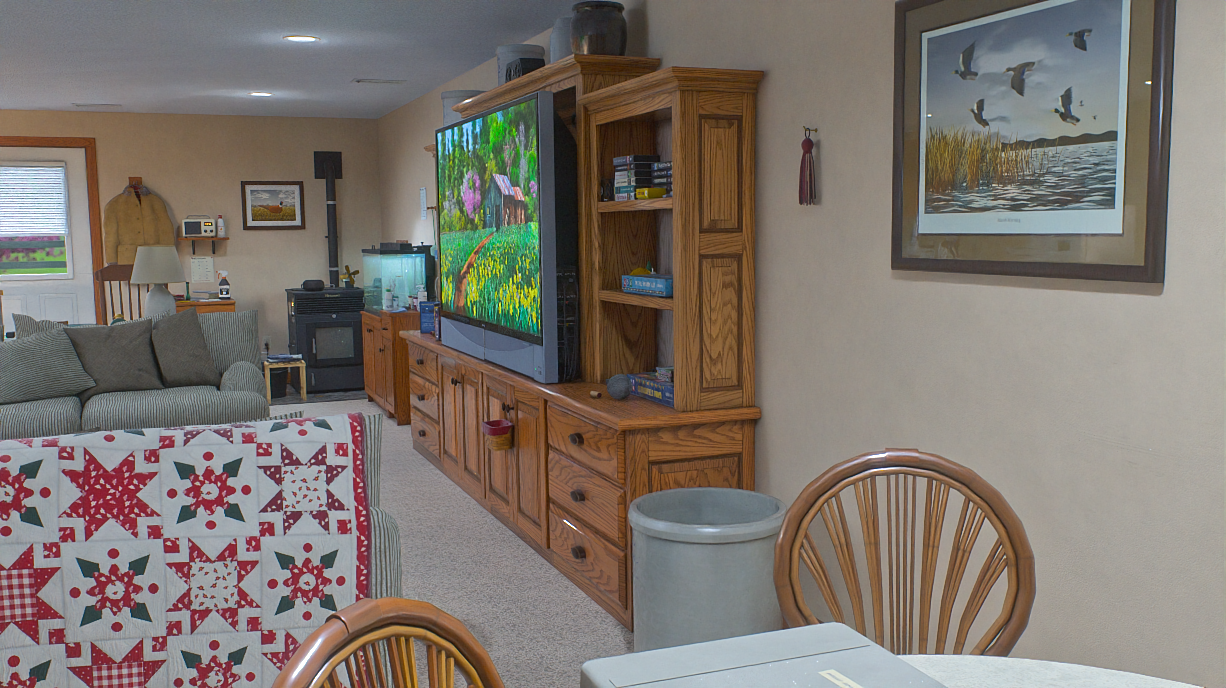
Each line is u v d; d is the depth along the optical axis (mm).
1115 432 2337
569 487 4080
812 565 2069
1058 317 2469
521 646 3542
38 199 8819
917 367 2941
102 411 5518
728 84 3580
